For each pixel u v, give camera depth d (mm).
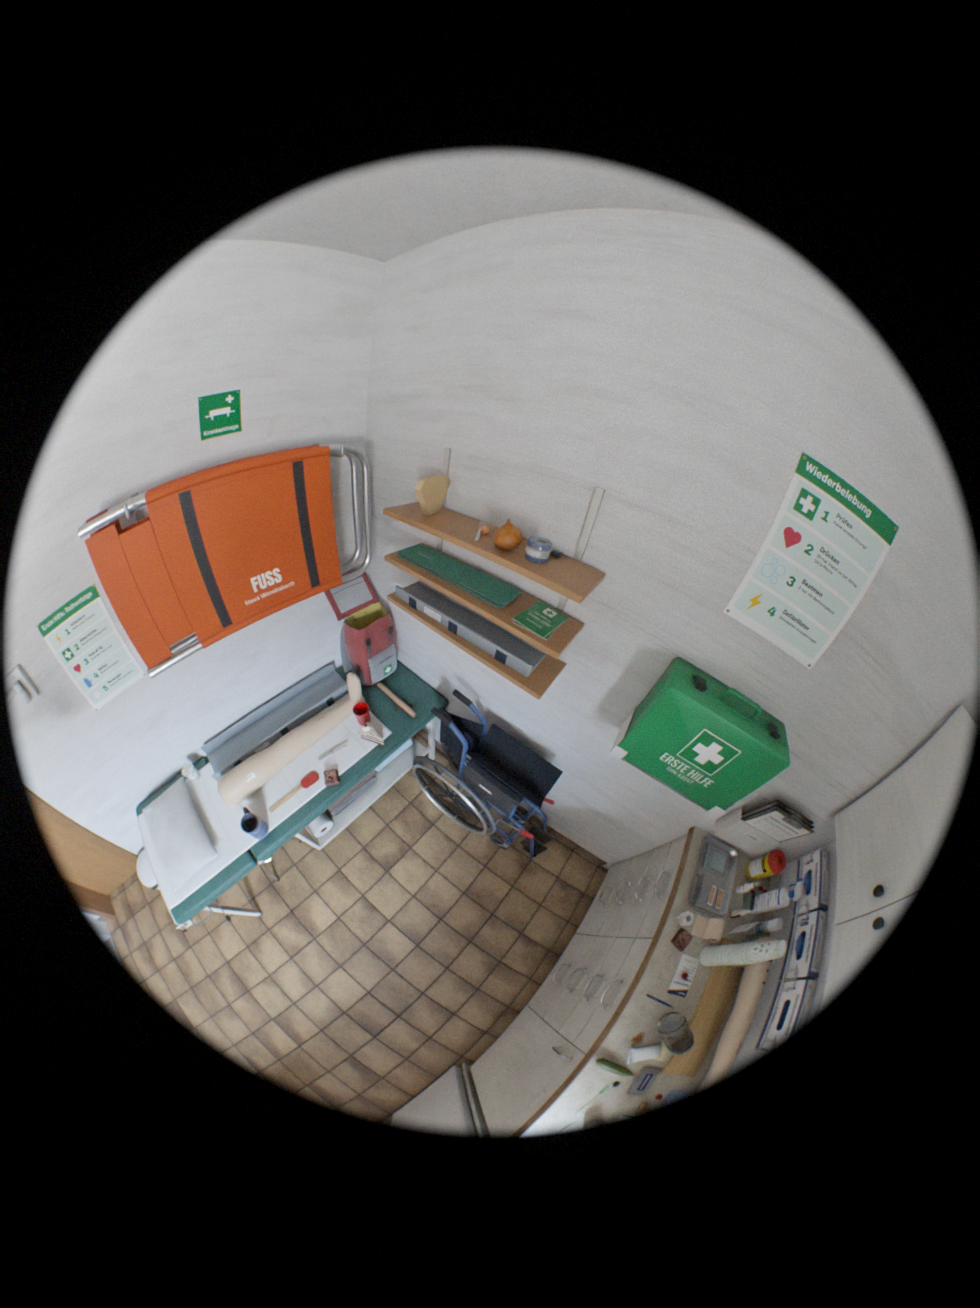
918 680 230
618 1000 456
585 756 1113
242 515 657
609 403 517
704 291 235
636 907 857
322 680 1456
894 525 211
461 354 630
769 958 277
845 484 271
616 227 207
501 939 1109
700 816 871
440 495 853
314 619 1299
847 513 293
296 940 856
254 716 1157
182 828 626
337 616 1279
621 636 791
